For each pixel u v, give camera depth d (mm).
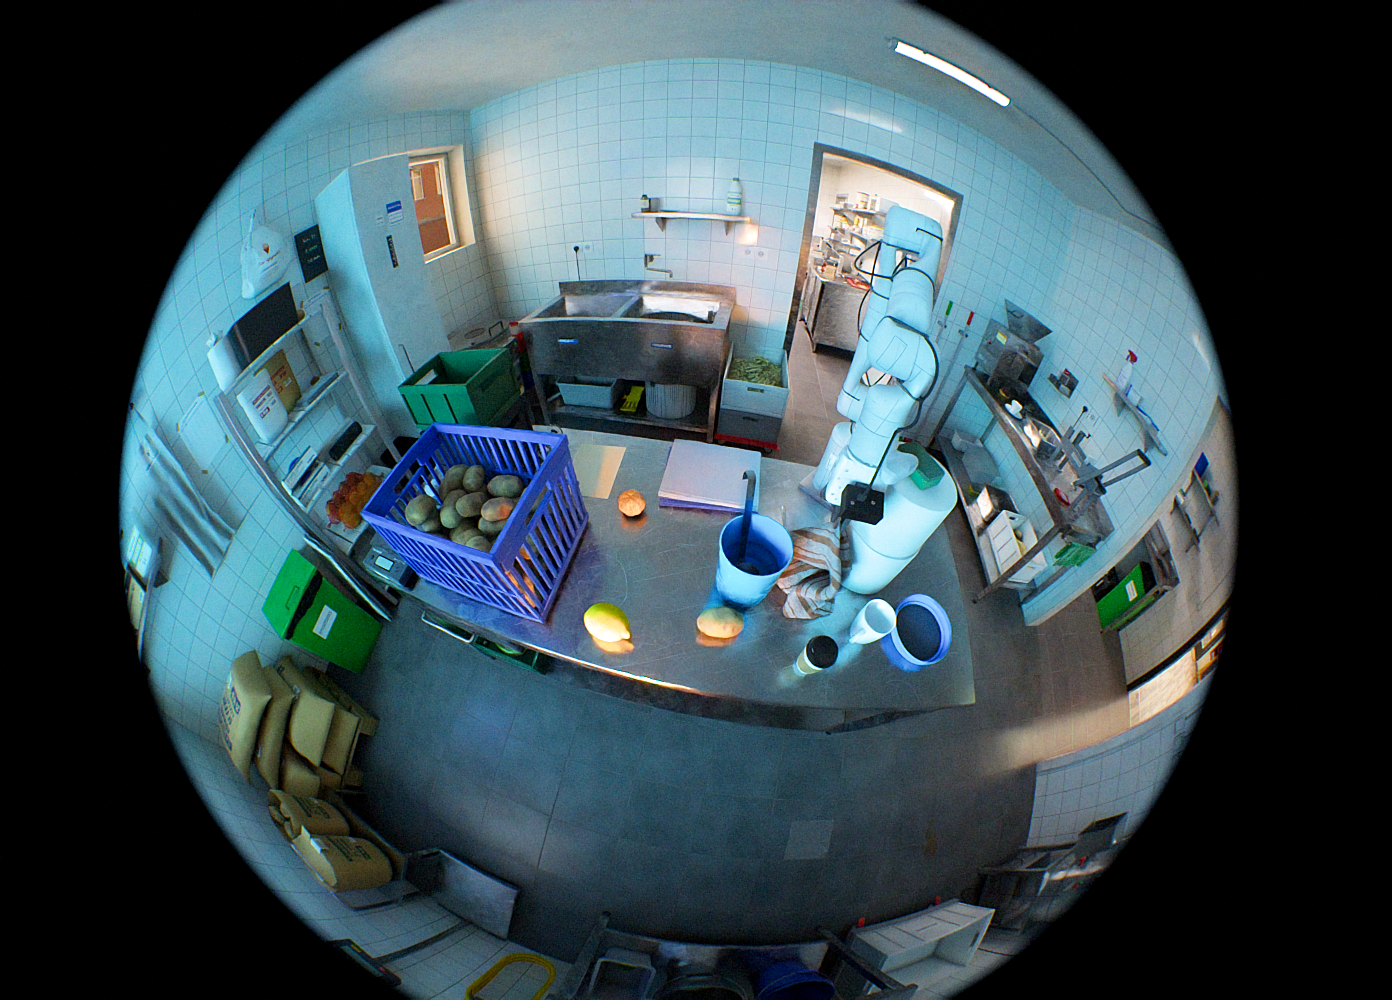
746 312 2149
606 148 1331
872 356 382
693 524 872
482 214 1705
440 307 1787
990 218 997
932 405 2192
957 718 1196
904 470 438
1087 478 849
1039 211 700
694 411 2389
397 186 735
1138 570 921
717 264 1917
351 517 1209
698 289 2030
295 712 647
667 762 1198
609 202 1655
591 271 2084
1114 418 778
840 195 3757
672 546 830
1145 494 550
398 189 753
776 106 955
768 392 1949
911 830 862
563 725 1276
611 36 431
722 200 1558
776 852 909
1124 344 548
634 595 746
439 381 880
